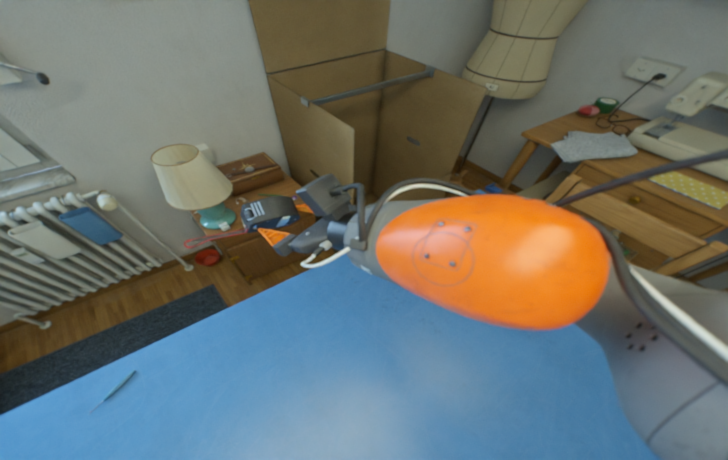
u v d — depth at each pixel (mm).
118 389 607
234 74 1036
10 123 890
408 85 1236
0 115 865
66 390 606
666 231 769
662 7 1085
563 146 1124
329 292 750
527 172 1871
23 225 979
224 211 1101
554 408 581
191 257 1655
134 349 1341
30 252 1050
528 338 671
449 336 675
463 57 1530
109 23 783
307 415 575
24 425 567
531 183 1893
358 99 1350
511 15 1138
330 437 552
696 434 145
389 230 267
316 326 692
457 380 615
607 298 247
